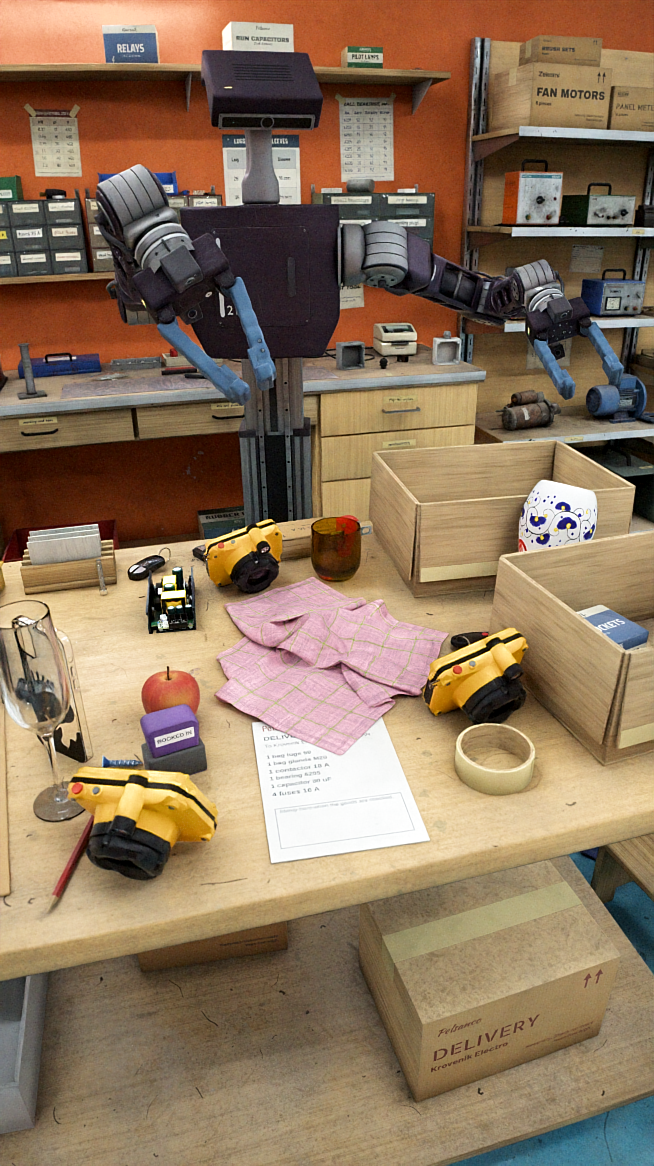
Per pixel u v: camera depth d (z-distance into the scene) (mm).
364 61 2371
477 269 2889
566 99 2365
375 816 717
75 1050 1151
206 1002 1227
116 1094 1090
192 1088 1099
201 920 626
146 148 2453
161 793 614
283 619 1012
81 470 2868
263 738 826
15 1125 1033
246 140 1334
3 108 2297
